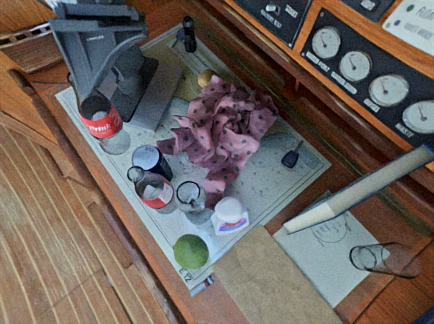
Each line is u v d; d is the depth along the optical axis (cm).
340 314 47.7
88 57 31.6
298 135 61.7
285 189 56.6
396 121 38.3
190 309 48.0
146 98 64.0
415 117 36.0
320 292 48.9
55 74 69.2
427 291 49.5
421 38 31.0
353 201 31.5
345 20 36.4
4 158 151.0
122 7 30.4
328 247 52.0
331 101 44.7
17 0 59.1
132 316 120.2
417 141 37.7
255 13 48.3
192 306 48.2
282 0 42.2
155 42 73.4
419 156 33.7
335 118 63.4
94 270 127.7
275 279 49.5
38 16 62.2
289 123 63.0
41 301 123.6
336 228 53.4
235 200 39.2
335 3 36.3
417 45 31.5
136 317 120.0
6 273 128.6
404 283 49.8
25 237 134.2
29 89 65.3
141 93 63.4
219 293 49.0
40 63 65.6
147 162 46.4
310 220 38.6
